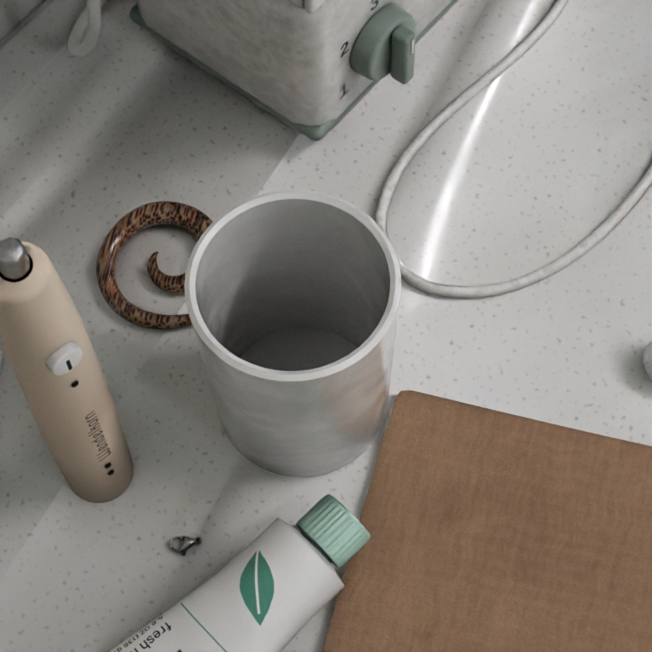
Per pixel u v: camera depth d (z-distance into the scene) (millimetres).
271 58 603
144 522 578
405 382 602
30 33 677
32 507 581
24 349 464
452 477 581
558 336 609
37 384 484
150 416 597
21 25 677
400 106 657
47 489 584
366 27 599
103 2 678
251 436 556
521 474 581
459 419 591
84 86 664
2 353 603
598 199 636
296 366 601
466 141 649
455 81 662
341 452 569
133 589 567
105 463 549
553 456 584
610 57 667
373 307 561
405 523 573
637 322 612
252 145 649
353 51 604
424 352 607
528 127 652
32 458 590
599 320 612
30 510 581
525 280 615
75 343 473
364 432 567
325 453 563
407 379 602
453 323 612
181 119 655
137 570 570
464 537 570
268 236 546
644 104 656
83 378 492
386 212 630
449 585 562
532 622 556
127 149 649
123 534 576
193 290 512
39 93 663
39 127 655
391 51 607
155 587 567
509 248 627
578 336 609
